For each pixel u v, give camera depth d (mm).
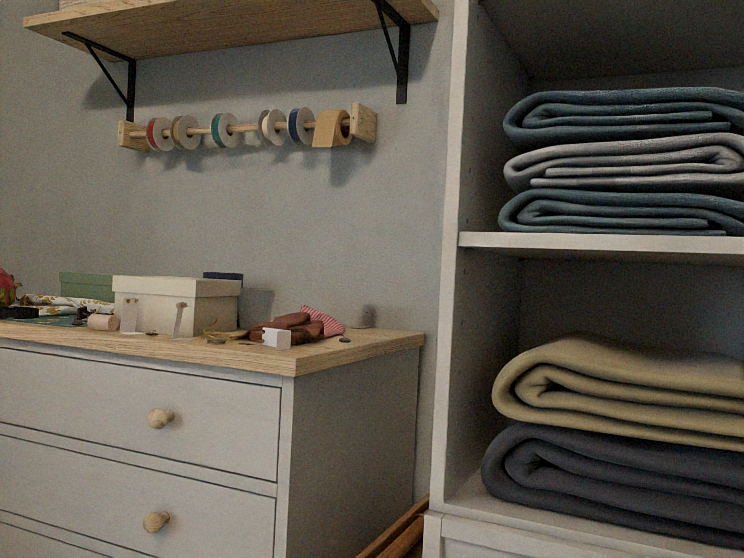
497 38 878
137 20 1275
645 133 718
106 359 930
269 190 1366
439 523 740
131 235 1532
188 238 1458
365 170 1270
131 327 958
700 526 685
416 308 1222
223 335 982
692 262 910
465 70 753
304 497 833
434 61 1210
